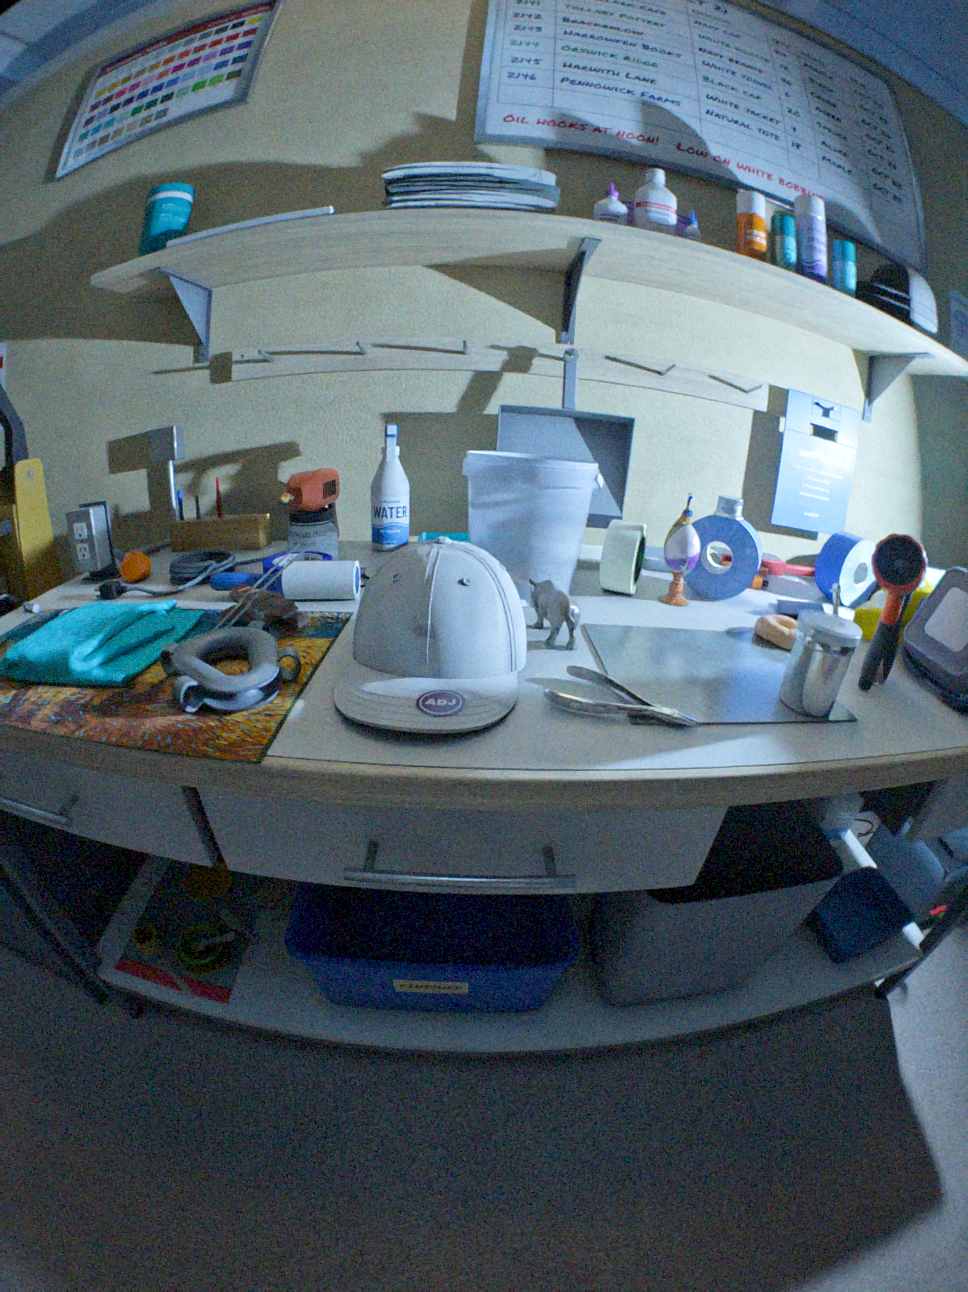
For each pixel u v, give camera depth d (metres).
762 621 0.618
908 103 0.388
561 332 0.861
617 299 0.832
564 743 0.386
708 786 0.356
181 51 0.362
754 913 0.600
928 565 1.045
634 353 0.884
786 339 0.851
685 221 0.700
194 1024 0.764
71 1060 0.551
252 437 0.931
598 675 0.471
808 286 0.601
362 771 0.340
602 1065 0.797
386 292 0.815
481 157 0.677
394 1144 0.614
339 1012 0.709
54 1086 0.468
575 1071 0.787
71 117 0.377
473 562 0.448
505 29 0.473
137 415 0.877
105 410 0.858
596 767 0.359
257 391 0.887
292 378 0.882
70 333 0.749
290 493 0.711
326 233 0.591
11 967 0.680
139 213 0.637
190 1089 0.617
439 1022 0.715
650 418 0.945
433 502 1.016
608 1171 0.567
